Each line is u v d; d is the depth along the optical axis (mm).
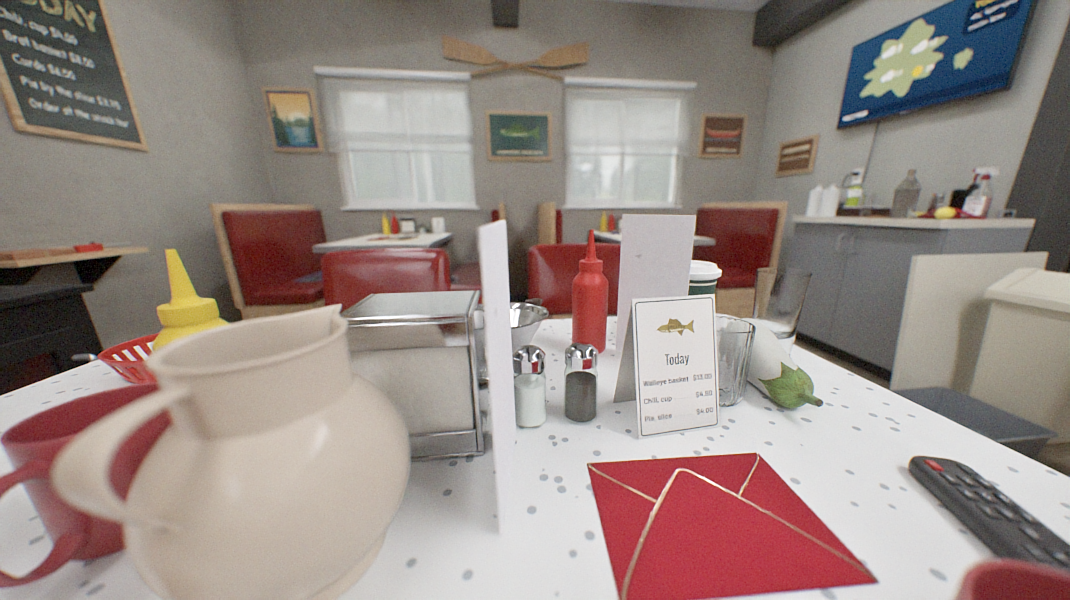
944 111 2046
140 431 247
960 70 1914
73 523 233
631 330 381
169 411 173
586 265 544
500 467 256
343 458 192
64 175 1641
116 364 460
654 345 367
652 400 368
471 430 334
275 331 237
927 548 248
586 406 384
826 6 2624
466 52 2966
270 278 2448
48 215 1579
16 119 1472
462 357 317
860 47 2444
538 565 238
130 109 1921
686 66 3242
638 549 247
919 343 1714
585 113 3194
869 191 2488
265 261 2405
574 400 384
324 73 2849
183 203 2236
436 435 329
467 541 255
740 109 3410
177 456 169
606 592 221
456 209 3323
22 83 1494
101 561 242
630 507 282
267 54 2816
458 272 2908
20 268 1395
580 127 3209
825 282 2281
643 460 334
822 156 2848
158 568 158
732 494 293
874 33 2414
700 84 3300
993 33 1780
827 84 2779
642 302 363
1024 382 1489
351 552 197
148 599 218
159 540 158
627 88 3228
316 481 180
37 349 949
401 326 296
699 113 3371
